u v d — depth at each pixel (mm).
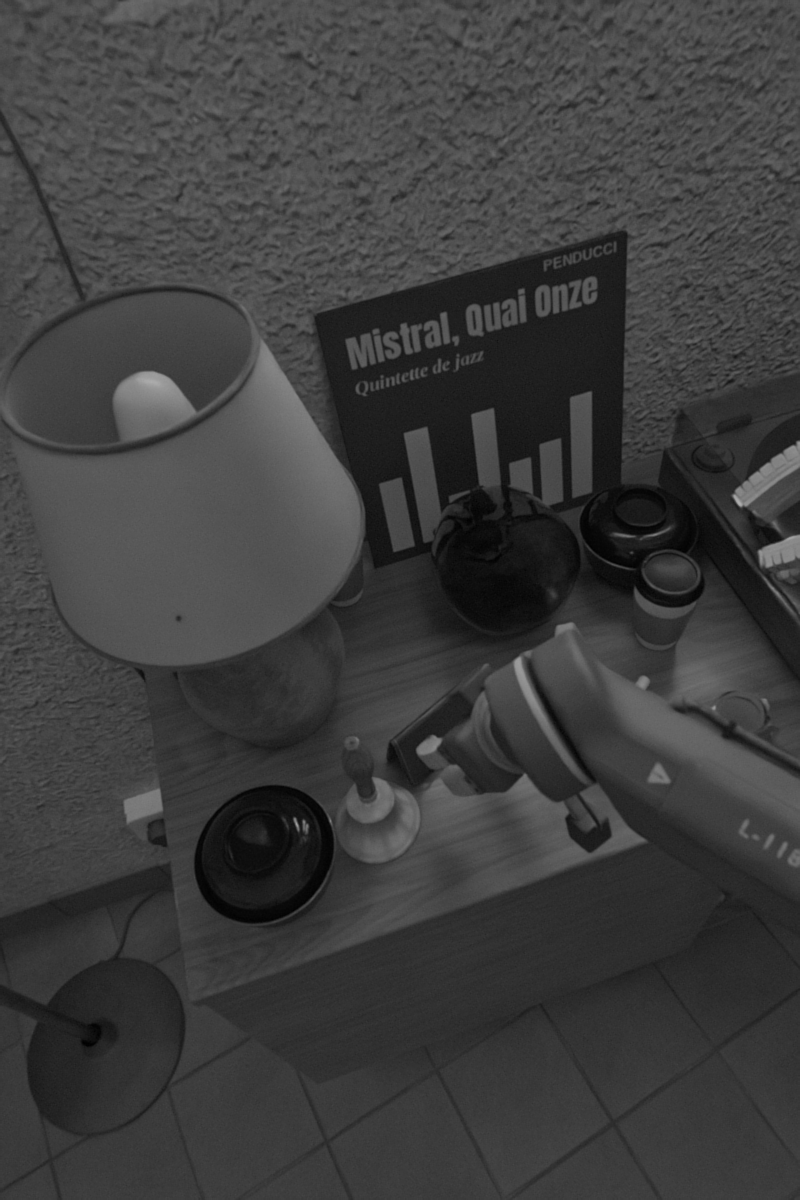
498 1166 1265
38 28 551
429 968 877
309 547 586
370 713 864
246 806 724
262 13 581
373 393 832
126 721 1166
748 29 689
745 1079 1298
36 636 984
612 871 806
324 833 724
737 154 774
